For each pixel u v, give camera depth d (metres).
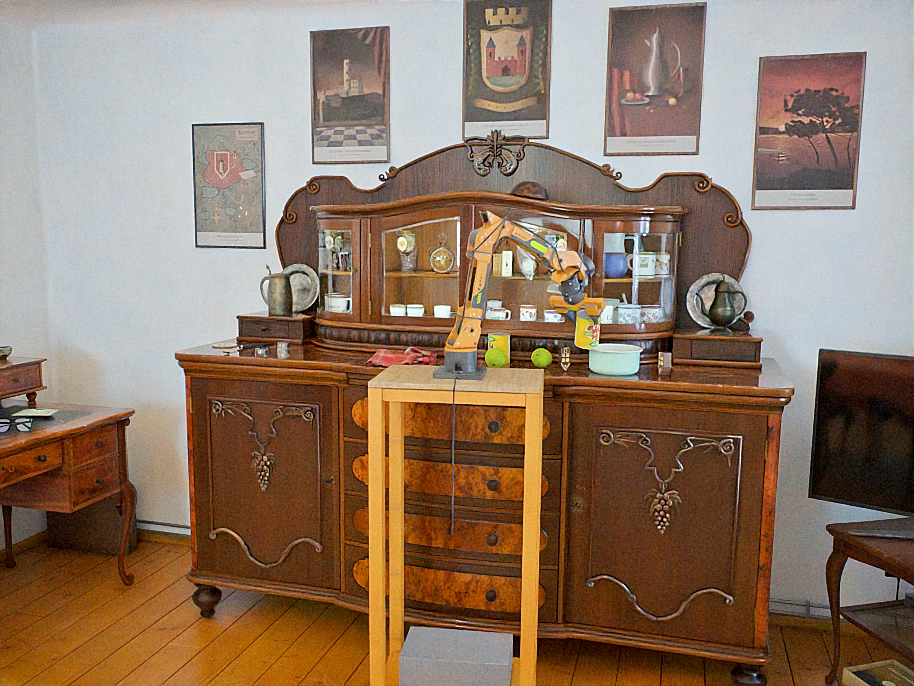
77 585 3.352
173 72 3.484
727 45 2.870
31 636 2.927
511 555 2.623
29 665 2.732
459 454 2.619
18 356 3.649
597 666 2.767
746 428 2.413
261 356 2.819
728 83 2.886
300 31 3.301
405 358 2.692
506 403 2.142
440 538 2.663
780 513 3.029
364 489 2.750
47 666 2.727
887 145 2.772
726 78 2.885
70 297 3.784
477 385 2.147
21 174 3.615
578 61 3.016
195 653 2.822
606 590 2.597
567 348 2.591
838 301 2.879
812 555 3.017
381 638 2.279
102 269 3.714
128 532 3.335
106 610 3.135
